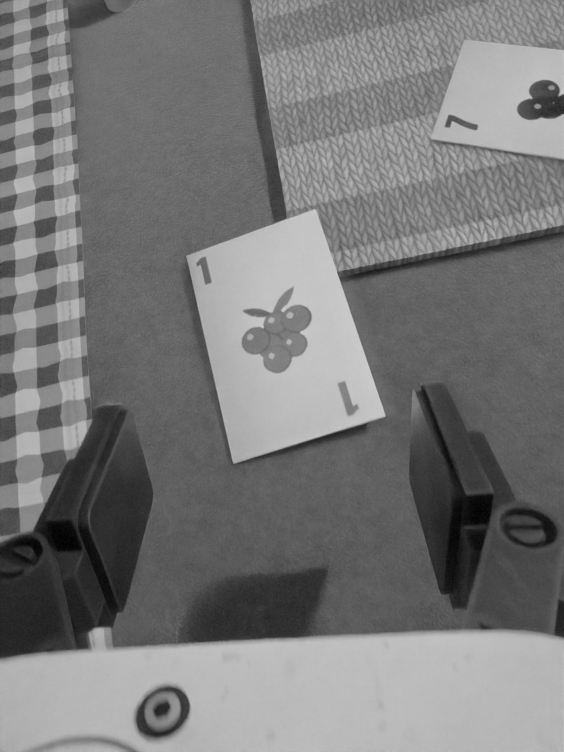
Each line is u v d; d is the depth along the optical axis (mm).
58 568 105
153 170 240
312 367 192
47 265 229
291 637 167
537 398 180
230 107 245
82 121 257
